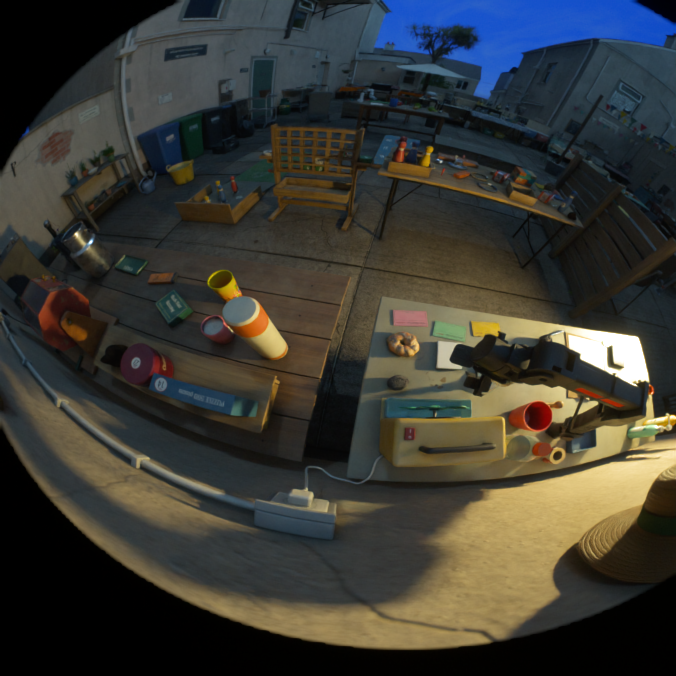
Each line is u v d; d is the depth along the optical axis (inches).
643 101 132.51
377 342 29.01
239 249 67.76
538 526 8.65
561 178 89.72
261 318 17.50
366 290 67.75
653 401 62.27
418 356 28.93
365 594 2.42
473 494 18.48
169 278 26.78
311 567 3.97
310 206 85.52
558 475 22.69
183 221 70.14
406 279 72.73
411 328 31.01
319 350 26.96
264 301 29.03
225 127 114.57
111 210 65.93
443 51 235.78
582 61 118.85
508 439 19.74
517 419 23.66
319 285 32.10
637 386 12.73
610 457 27.10
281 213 80.62
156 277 26.26
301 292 30.93
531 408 25.83
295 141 127.73
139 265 26.91
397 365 27.77
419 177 56.45
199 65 52.95
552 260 95.17
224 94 97.53
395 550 6.81
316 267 69.18
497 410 26.38
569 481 18.74
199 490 7.90
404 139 52.56
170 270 28.15
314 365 25.80
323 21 98.05
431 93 232.80
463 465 21.70
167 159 80.21
